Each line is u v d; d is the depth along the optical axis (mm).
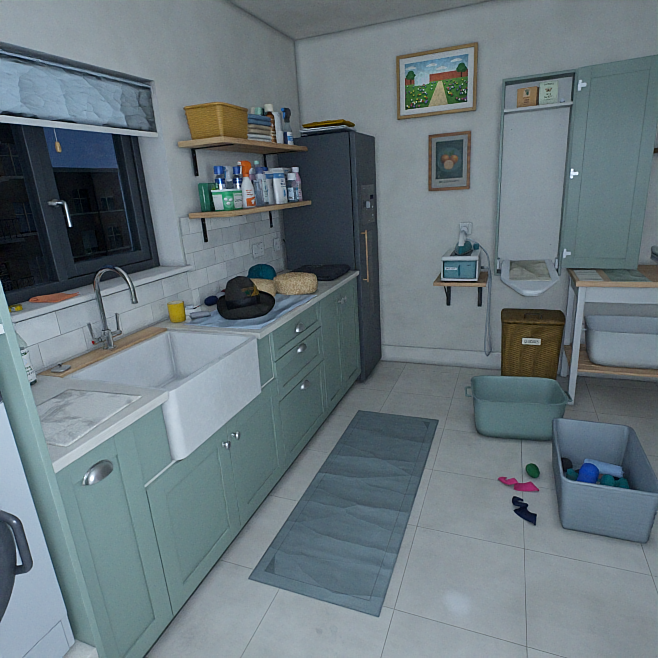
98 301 1884
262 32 3087
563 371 3470
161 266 2500
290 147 2924
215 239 2695
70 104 1808
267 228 3264
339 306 3018
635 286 2698
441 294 3699
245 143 2435
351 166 3127
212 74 2607
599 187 2902
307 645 1574
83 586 1164
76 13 1793
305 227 3385
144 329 2196
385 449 2684
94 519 1270
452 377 3604
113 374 1875
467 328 3704
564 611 1632
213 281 2698
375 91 3424
